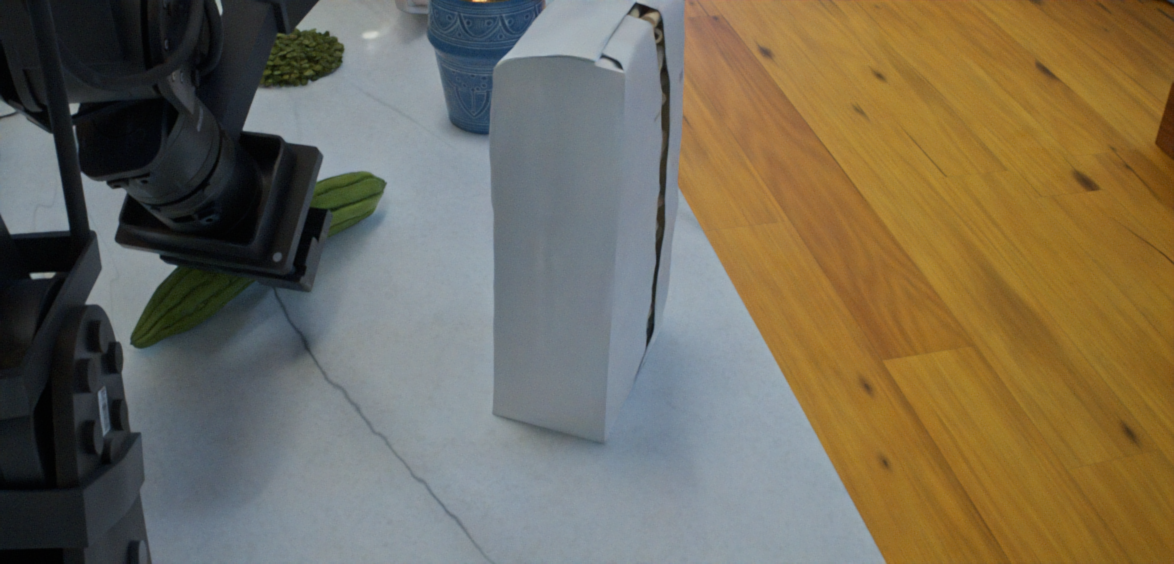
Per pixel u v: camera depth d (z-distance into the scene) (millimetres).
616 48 510
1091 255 2278
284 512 572
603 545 561
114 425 353
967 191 2451
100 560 329
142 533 378
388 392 642
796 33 3028
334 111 884
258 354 664
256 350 667
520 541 562
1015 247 2294
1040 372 1998
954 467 1817
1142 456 1835
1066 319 2115
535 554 556
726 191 2426
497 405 626
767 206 2386
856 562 554
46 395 346
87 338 333
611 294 565
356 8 1030
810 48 2961
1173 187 2492
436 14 812
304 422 622
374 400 637
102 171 546
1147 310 2141
